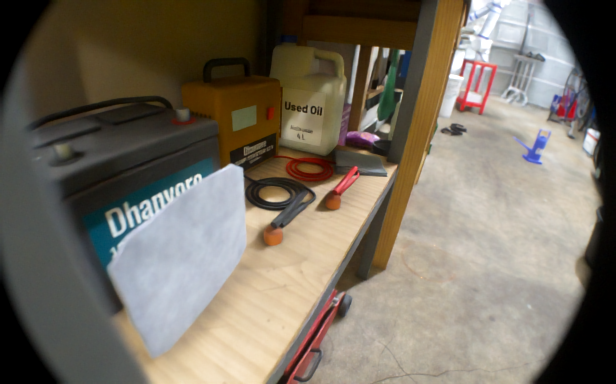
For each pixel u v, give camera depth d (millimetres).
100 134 287
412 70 608
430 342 748
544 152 2400
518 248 1133
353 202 541
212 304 321
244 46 736
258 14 740
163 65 545
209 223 283
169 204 221
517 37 5033
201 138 333
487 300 882
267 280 359
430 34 558
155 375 242
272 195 545
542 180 1808
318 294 345
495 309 848
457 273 995
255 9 723
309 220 480
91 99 441
